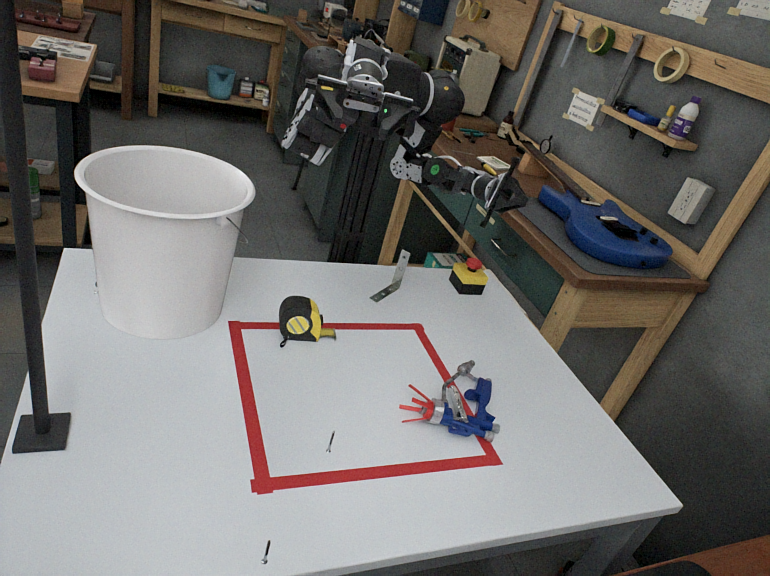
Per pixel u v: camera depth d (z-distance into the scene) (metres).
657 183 1.734
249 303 1.118
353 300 1.226
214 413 0.855
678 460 1.637
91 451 0.745
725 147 1.533
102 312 0.970
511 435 0.985
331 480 0.805
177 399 0.859
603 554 1.033
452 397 1.005
